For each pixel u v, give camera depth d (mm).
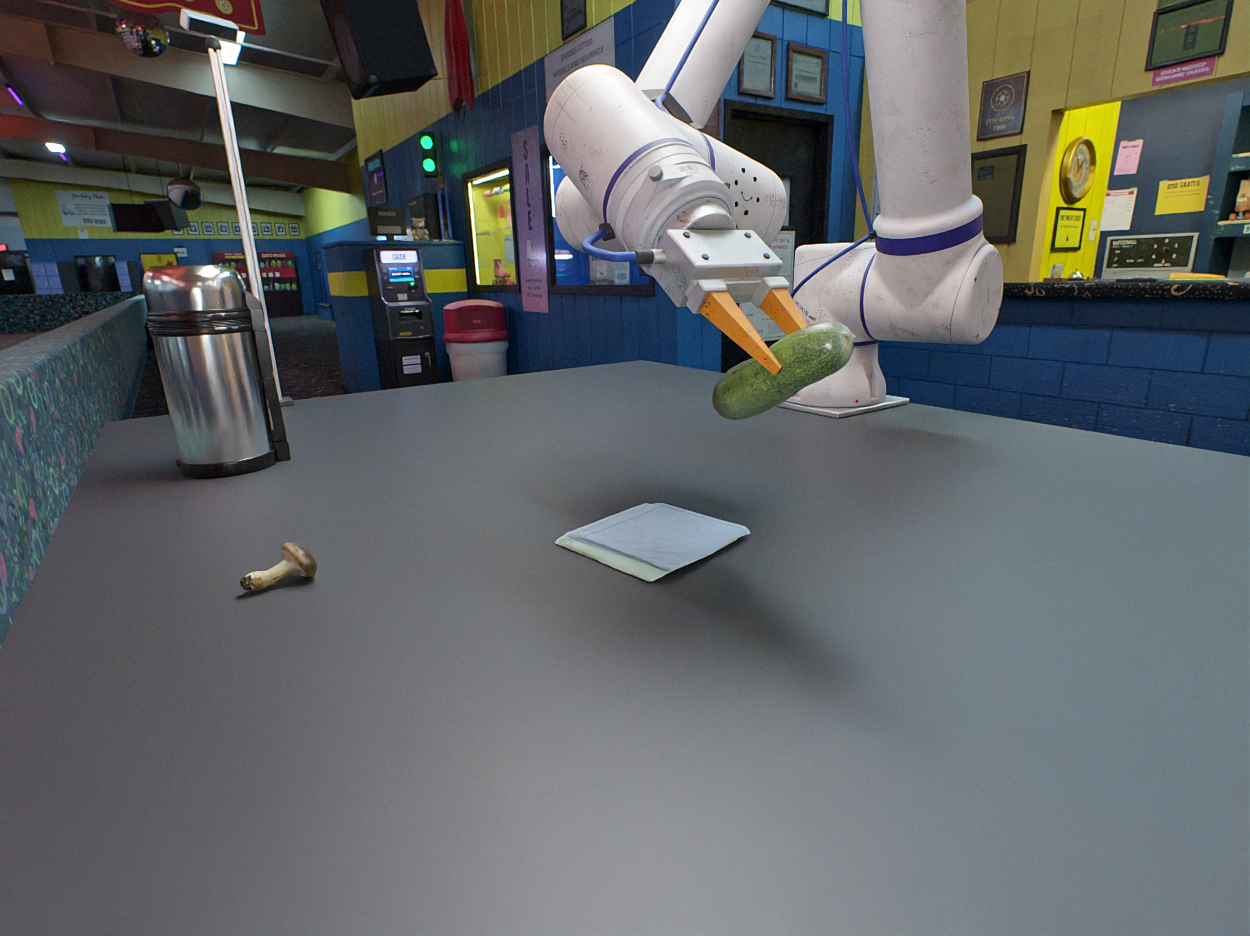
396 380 5793
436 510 763
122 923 280
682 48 781
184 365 872
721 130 3782
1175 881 285
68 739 395
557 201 784
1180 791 332
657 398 1393
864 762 358
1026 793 334
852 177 4457
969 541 636
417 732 392
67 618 539
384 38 4047
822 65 4081
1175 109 4620
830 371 452
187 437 901
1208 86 4459
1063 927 266
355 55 4075
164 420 1317
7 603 1602
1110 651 452
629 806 333
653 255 504
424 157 6382
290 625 518
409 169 7295
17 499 1871
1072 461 877
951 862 297
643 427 1139
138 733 398
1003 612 506
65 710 422
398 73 4131
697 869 297
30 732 402
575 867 300
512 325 5803
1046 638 470
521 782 351
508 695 424
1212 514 685
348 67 4255
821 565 594
